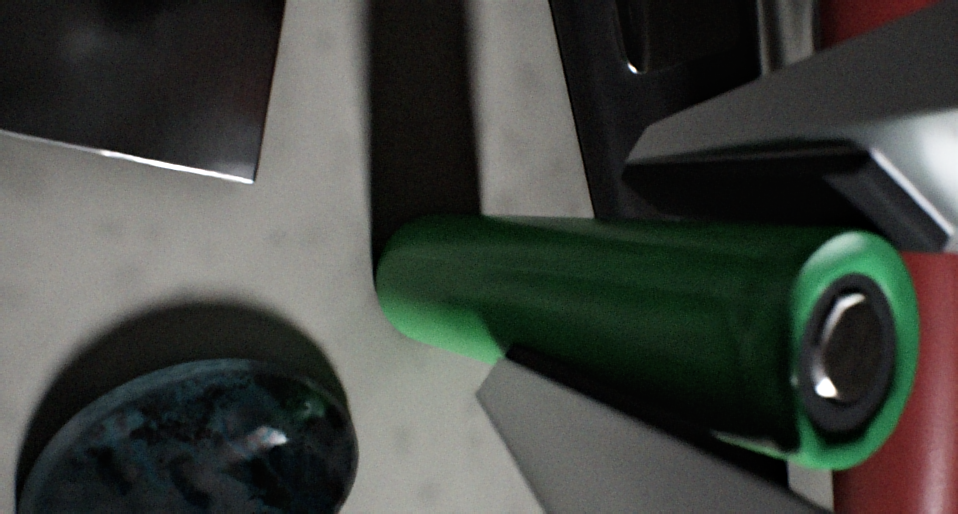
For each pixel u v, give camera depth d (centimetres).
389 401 11.1
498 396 7.6
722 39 12.9
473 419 11.9
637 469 5.1
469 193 11.6
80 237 8.9
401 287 10.1
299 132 10.2
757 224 6.4
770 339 5.4
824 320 6.0
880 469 9.9
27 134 8.1
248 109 9.2
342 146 10.5
